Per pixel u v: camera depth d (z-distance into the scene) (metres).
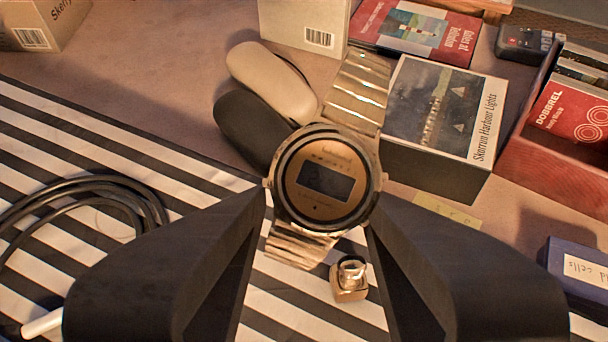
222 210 0.113
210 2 0.692
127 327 0.070
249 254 0.125
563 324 0.069
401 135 0.424
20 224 0.368
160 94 0.555
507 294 0.070
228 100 0.493
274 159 0.112
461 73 0.483
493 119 0.438
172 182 0.395
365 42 0.602
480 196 0.455
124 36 0.634
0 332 0.311
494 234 0.426
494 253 0.082
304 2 0.550
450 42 0.602
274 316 0.319
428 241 0.090
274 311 0.322
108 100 0.548
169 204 0.380
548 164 0.423
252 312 0.321
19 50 0.608
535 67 0.589
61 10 0.604
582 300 0.358
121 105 0.542
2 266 0.338
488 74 0.580
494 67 0.589
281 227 0.116
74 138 0.430
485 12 0.723
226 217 0.108
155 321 0.070
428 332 0.104
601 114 0.453
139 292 0.071
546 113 0.488
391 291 0.112
